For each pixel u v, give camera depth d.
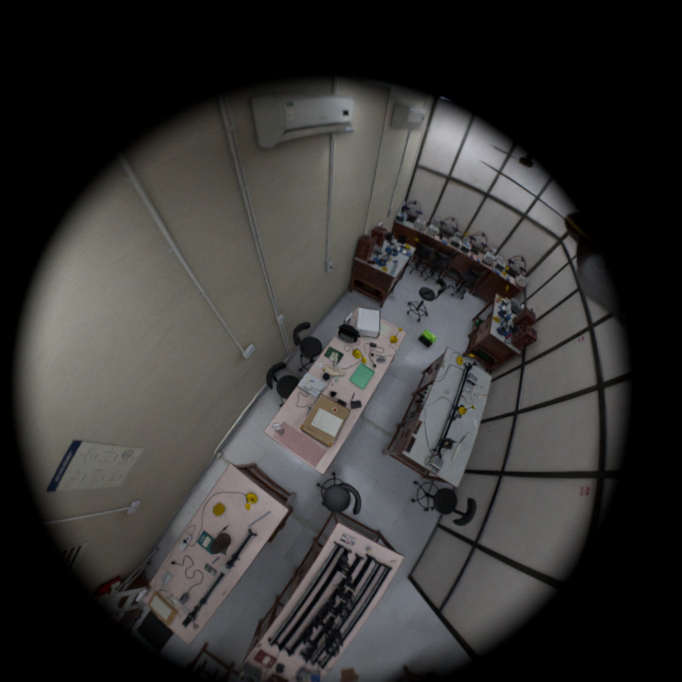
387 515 2.683
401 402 3.314
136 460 1.458
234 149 0.772
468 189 2.841
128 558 1.805
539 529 1.188
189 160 0.659
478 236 3.511
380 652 1.860
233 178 0.926
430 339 3.536
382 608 2.156
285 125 0.731
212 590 1.553
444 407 2.383
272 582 2.310
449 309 4.113
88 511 1.082
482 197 2.798
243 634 1.957
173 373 1.463
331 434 2.024
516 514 1.523
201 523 1.872
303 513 2.698
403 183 3.160
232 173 0.896
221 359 1.940
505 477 1.961
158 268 0.922
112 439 1.148
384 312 4.006
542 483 1.429
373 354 2.592
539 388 2.076
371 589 1.653
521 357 2.742
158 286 0.986
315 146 1.183
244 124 0.703
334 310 4.000
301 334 3.413
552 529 1.071
